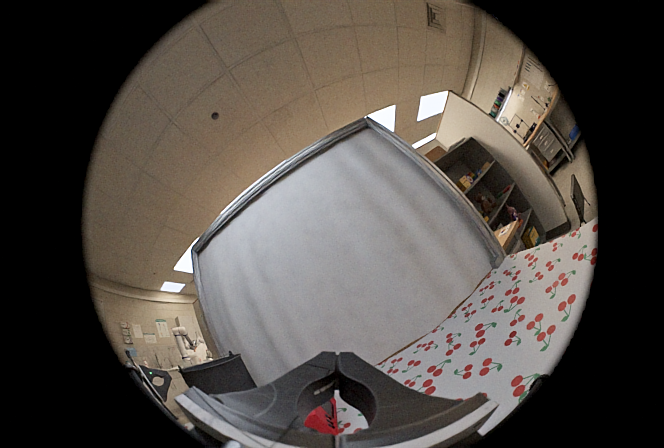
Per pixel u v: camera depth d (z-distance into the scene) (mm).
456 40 651
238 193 1654
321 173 711
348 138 766
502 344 117
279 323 522
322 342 466
